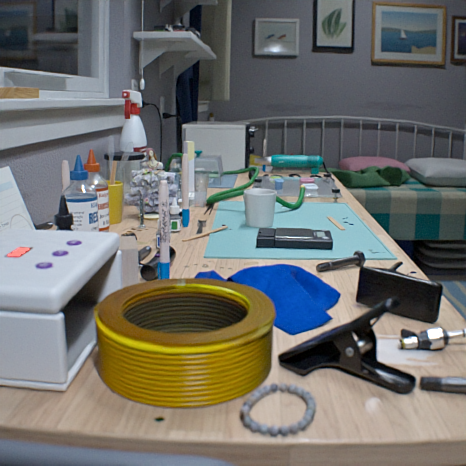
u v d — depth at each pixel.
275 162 1.785
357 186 3.154
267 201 1.010
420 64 3.938
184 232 0.982
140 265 0.745
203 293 0.540
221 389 0.418
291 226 1.037
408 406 0.417
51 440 0.375
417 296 0.589
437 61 3.909
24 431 0.374
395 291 0.605
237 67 3.960
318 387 0.449
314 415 0.406
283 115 4.008
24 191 0.909
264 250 0.867
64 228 0.671
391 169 3.267
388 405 0.419
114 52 1.556
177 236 0.952
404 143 4.027
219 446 0.373
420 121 4.001
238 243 0.907
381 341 0.538
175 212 0.974
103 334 0.436
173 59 2.056
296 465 0.375
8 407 0.396
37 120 0.927
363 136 4.024
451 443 0.371
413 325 0.579
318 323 0.579
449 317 0.600
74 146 1.163
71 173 0.824
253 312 0.471
